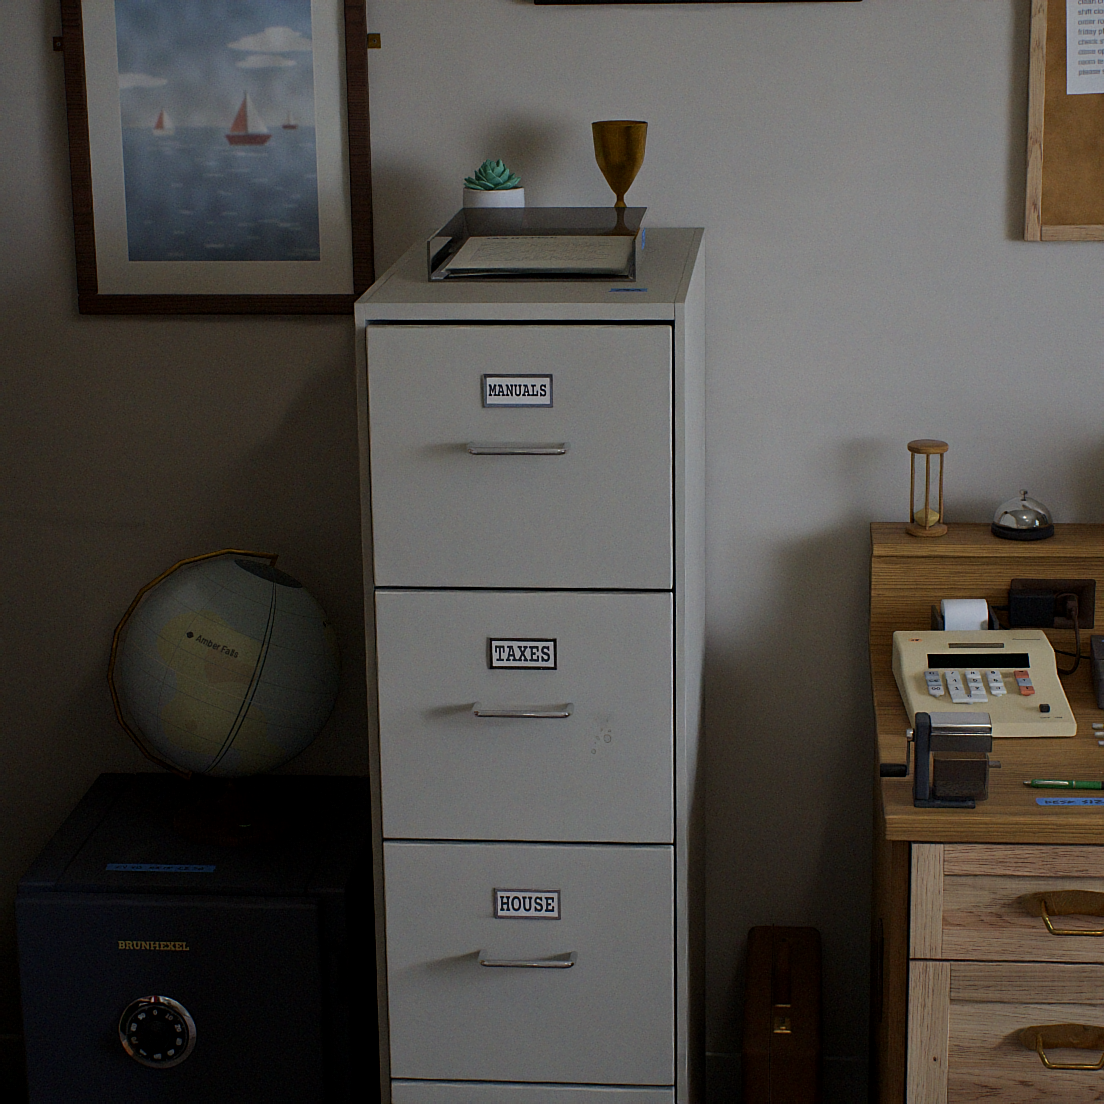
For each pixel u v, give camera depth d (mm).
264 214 3697
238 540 3832
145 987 3484
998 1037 3100
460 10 3614
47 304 3771
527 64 3624
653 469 3059
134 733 3922
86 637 3891
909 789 3118
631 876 3187
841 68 3587
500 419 3061
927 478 3615
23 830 3977
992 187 3608
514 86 3633
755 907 3901
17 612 3891
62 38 3654
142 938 3467
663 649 3112
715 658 3811
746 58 3595
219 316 3752
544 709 3145
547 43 3615
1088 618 3622
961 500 3720
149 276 3734
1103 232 3588
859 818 3851
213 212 3703
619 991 3226
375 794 3210
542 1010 3242
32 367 3796
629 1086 3266
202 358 3770
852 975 3913
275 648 3522
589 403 3047
